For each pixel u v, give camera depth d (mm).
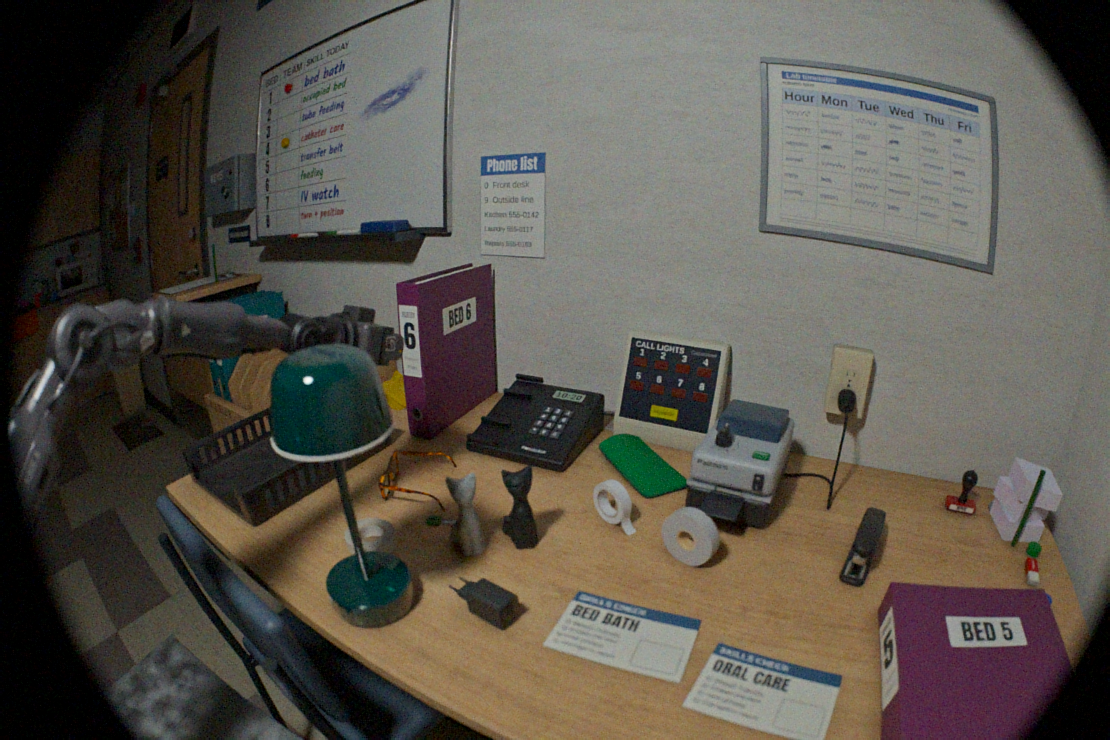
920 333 762
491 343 1141
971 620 409
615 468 879
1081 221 527
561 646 505
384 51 1039
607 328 1036
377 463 867
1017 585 494
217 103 1460
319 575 580
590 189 958
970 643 378
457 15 936
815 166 759
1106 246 495
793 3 662
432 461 884
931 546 622
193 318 395
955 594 457
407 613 538
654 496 791
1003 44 490
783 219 816
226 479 759
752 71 748
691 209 887
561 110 927
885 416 834
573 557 656
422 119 1054
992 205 620
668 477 832
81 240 2724
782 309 870
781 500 776
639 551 669
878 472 842
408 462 877
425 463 877
